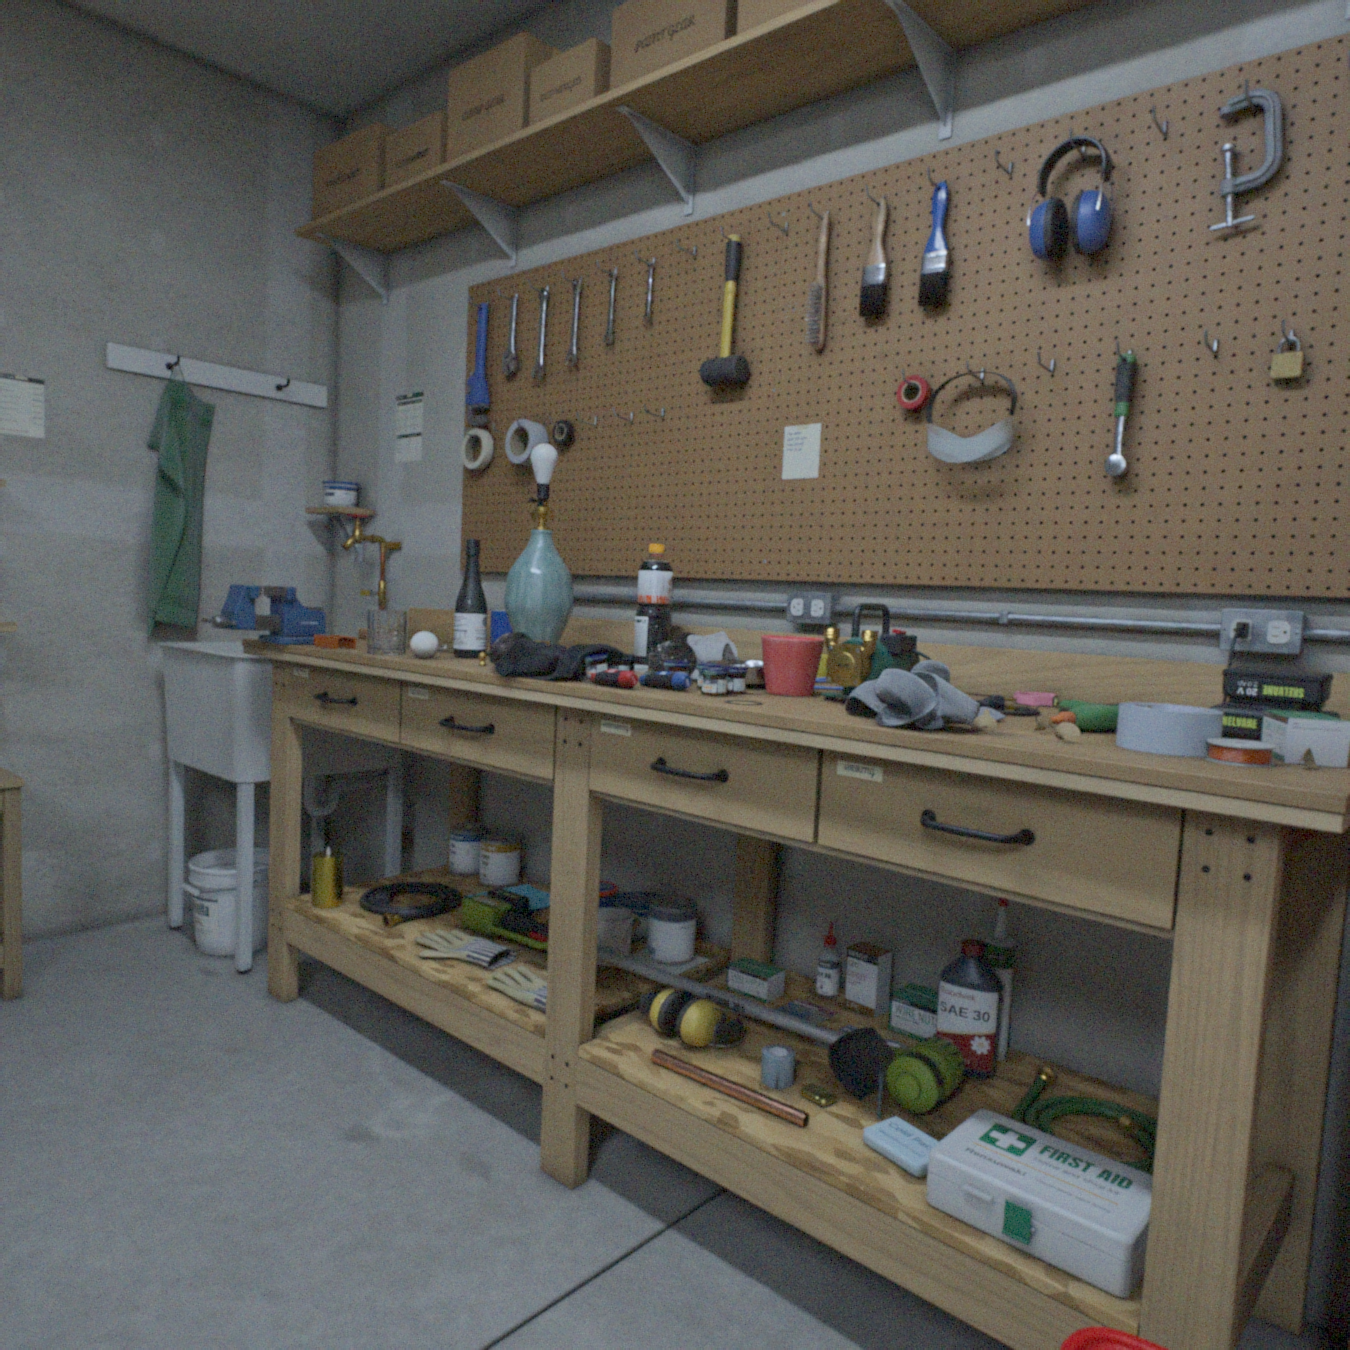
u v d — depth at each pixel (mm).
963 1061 1573
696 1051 1731
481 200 2609
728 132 2187
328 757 2750
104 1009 2387
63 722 2823
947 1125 1522
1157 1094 1647
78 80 2713
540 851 2697
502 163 2401
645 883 2432
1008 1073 1703
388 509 3155
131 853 2992
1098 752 1132
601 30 2455
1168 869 1074
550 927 1772
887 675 1305
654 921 2130
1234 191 1491
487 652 2232
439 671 1895
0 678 2699
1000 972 1736
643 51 2057
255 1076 2101
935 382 1852
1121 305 1627
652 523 2348
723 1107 1545
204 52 2897
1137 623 1627
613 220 2445
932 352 1855
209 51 2890
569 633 2559
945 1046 1574
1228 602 1556
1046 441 1716
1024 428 1741
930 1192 1311
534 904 2469
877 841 1316
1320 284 1442
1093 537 1667
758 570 2141
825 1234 1392
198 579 3001
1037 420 1725
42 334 2702
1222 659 1564
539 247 2633
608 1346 1395
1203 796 1008
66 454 2770
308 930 2373
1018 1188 1236
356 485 3204
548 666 1715
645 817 2426
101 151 2769
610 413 2433
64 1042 2212
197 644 2944
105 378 2826
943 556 1851
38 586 2747
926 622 1906
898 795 1293
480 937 2243
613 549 2439
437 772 3013
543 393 2599
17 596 2712
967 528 1817
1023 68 1751
